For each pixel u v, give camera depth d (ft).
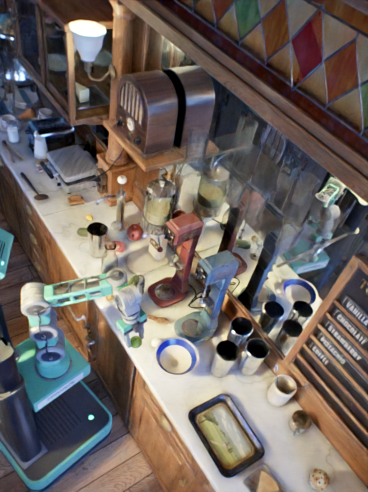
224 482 5.243
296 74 4.283
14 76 8.845
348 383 5.060
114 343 6.869
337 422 5.432
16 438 6.112
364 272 4.351
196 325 6.549
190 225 5.769
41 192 7.957
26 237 9.648
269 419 5.882
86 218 7.735
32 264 10.620
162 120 5.903
